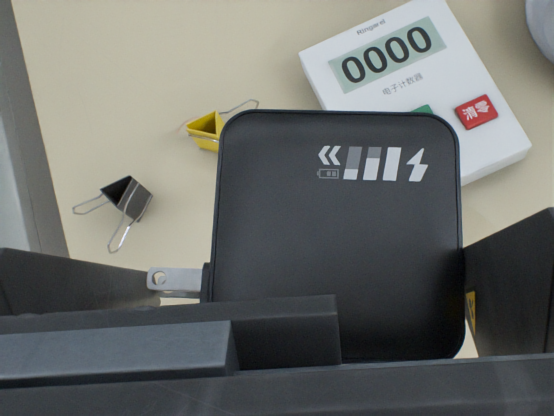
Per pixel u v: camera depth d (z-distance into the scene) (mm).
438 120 191
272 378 78
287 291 176
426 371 77
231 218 184
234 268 179
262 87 408
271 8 422
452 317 174
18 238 473
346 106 370
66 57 436
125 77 425
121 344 86
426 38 374
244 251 180
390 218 180
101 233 398
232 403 76
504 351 142
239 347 90
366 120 190
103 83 426
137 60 427
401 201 182
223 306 91
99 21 440
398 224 180
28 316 93
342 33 383
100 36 437
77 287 142
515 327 132
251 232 181
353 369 78
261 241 180
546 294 110
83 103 425
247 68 413
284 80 407
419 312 173
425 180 183
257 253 179
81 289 144
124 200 370
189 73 419
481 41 394
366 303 174
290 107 402
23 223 476
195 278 188
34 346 88
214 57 419
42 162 549
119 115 418
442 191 183
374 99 369
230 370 85
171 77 420
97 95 425
